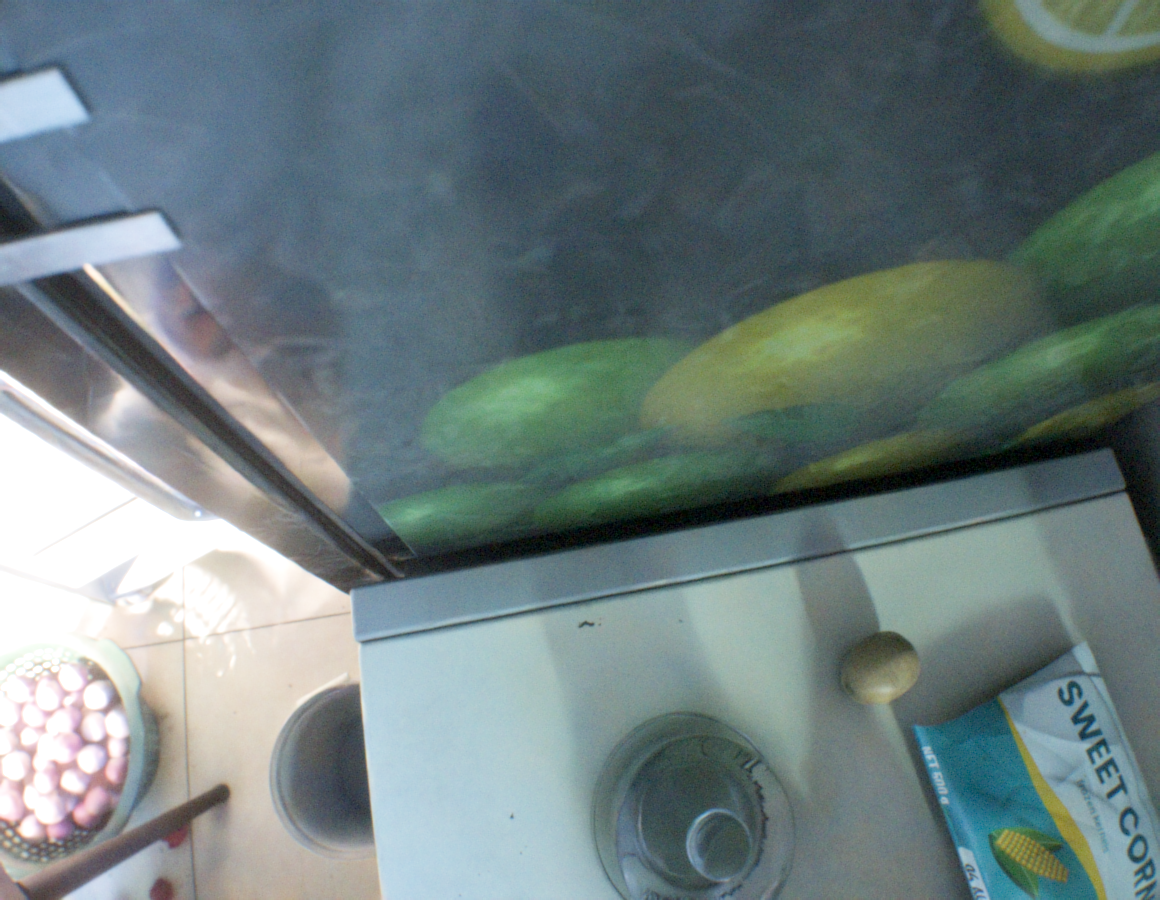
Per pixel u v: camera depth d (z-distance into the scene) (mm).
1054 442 522
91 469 305
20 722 1082
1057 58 149
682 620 455
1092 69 153
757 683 444
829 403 341
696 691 440
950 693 445
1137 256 250
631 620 454
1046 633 461
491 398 264
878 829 415
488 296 201
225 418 260
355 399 244
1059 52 147
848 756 430
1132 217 222
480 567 461
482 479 348
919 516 485
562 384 265
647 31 129
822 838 413
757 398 317
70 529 895
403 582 455
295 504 347
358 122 136
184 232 153
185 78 117
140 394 217
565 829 410
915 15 133
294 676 1242
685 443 356
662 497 446
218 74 118
